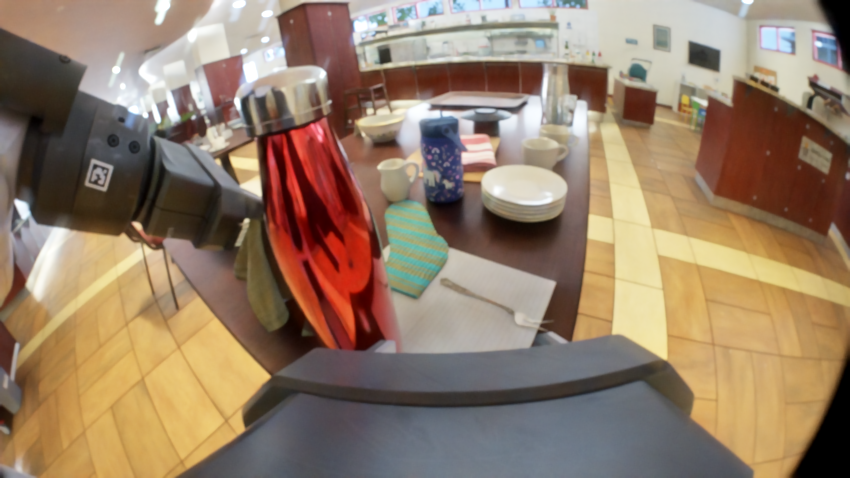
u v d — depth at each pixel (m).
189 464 0.636
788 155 0.666
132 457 0.571
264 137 0.128
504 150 0.695
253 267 0.269
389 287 0.204
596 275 1.239
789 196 0.740
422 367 0.062
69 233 3.207
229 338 1.229
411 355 0.070
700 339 0.719
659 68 4.094
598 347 0.054
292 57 3.130
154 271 1.809
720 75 3.026
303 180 0.135
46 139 0.064
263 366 0.267
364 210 0.165
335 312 0.170
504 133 0.817
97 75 2.985
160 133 3.975
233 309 0.344
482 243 0.398
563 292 0.295
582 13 4.576
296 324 0.316
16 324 1.063
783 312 0.462
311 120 0.127
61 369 0.847
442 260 0.373
